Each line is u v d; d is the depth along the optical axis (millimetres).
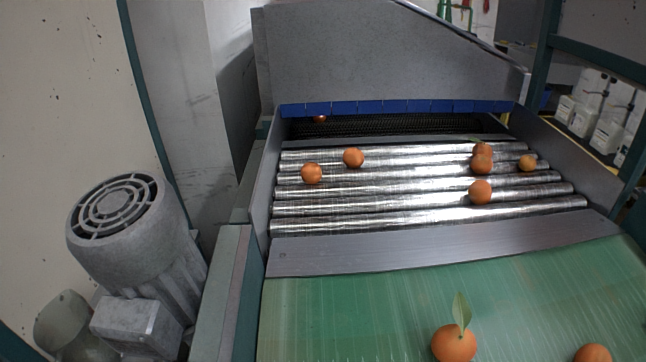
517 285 437
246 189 692
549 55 778
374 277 476
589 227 536
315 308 433
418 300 435
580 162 666
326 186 728
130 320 259
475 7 3424
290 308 433
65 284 508
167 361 286
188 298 337
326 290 458
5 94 373
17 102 404
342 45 837
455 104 949
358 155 774
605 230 516
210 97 1100
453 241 548
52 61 488
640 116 2071
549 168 795
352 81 900
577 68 2750
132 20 903
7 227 377
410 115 1268
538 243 511
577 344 338
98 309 265
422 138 984
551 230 546
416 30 816
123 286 258
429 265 488
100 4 625
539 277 444
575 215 590
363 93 924
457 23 3552
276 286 466
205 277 364
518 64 886
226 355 280
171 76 1039
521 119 925
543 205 635
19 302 377
